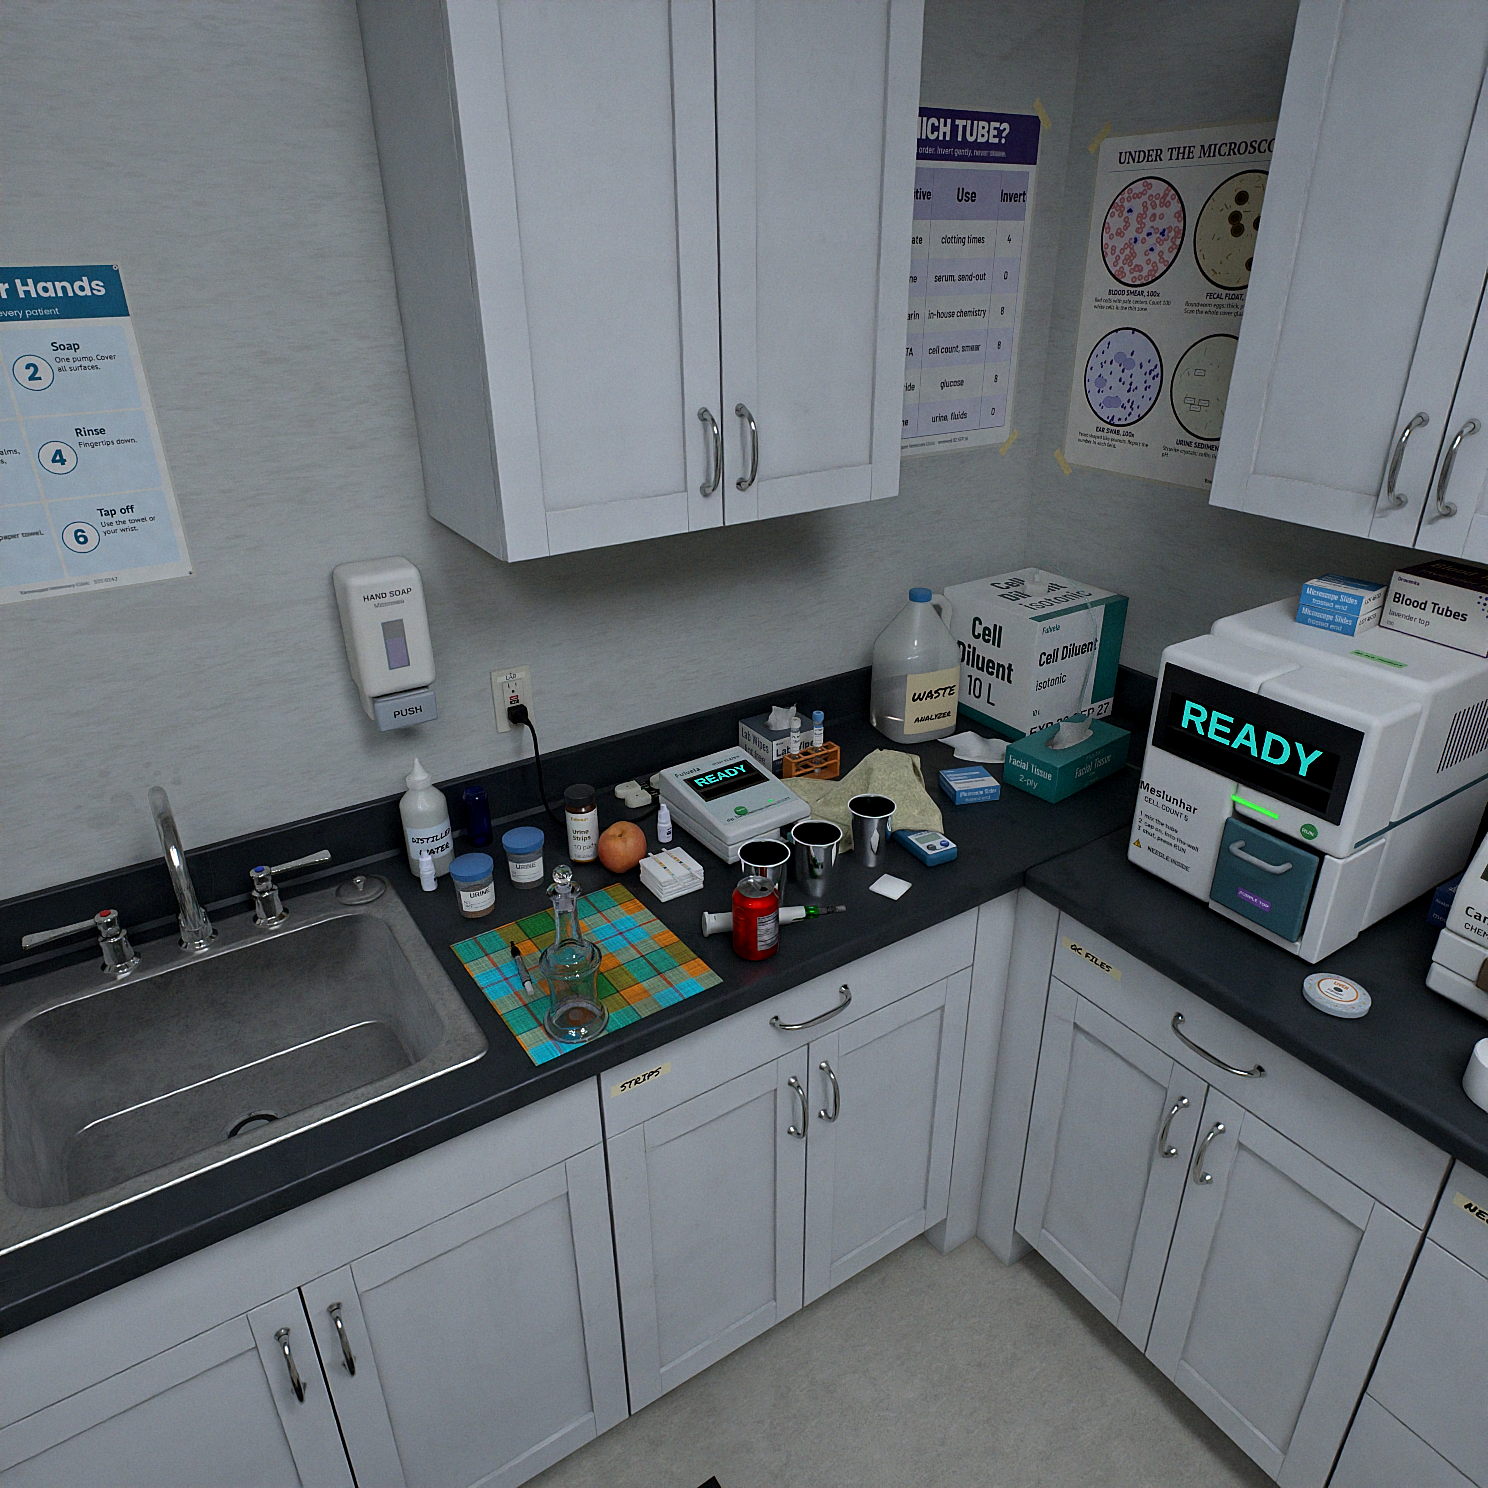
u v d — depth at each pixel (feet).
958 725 7.120
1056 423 7.204
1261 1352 5.118
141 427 4.424
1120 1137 5.586
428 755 5.692
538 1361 5.012
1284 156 4.512
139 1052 4.864
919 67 4.626
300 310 4.595
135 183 4.125
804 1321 6.413
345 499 4.982
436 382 4.613
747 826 5.532
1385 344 4.380
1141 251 6.348
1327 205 4.439
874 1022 5.470
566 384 4.293
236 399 4.583
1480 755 4.901
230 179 4.288
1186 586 6.654
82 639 4.590
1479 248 3.998
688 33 4.032
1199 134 5.876
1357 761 4.307
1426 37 3.999
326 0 4.249
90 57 3.919
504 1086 4.136
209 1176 3.753
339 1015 5.361
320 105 4.366
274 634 5.025
